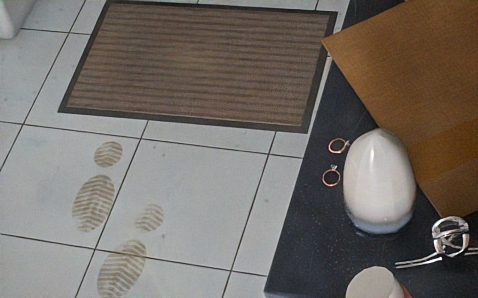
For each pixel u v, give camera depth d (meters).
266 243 2.160
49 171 2.369
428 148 1.116
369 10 1.263
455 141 1.116
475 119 1.130
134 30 2.605
